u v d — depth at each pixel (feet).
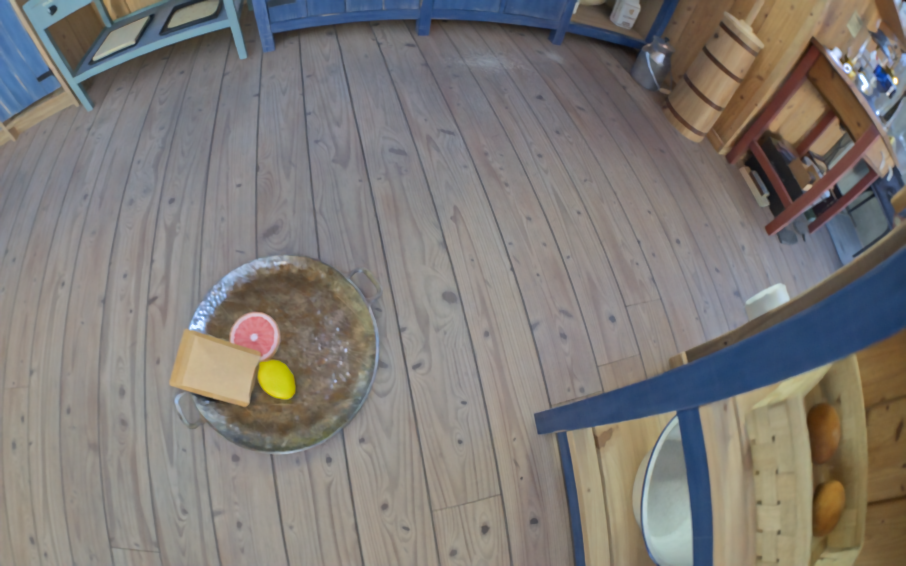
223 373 2.205
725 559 0.630
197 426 2.141
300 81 3.365
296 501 2.071
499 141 3.027
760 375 0.603
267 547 1.965
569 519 1.969
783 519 0.512
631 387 1.235
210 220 2.766
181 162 3.014
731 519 0.676
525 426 2.200
